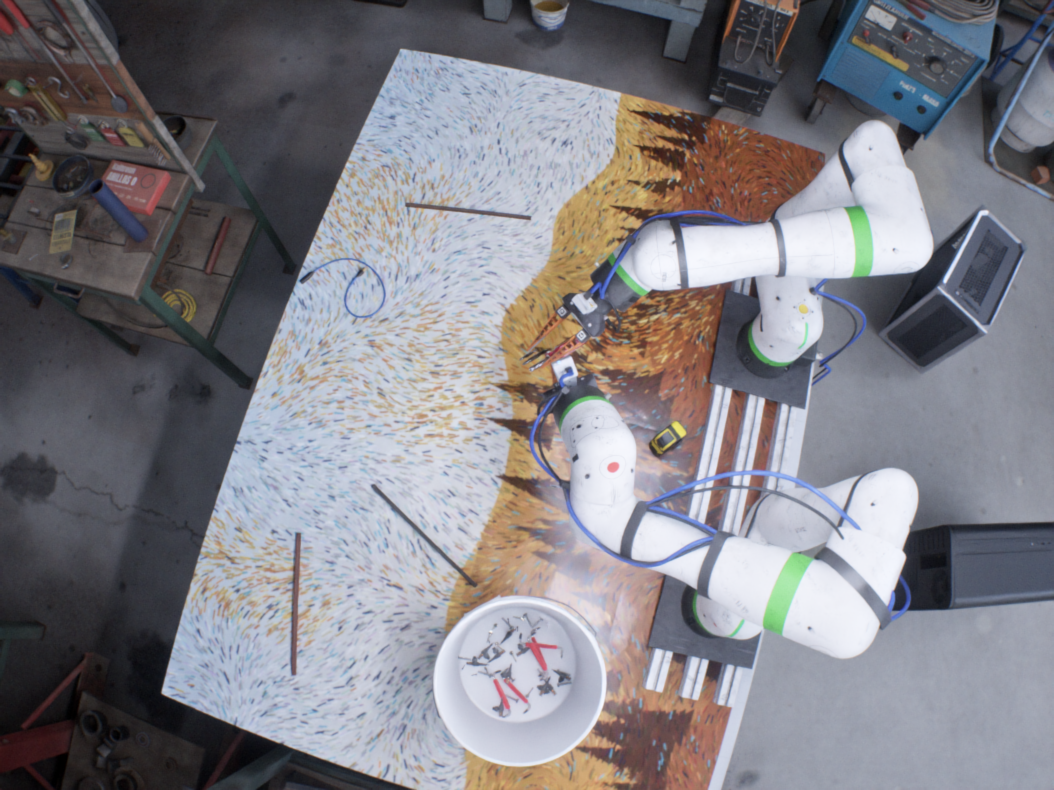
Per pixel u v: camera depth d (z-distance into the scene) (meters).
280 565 1.609
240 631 1.566
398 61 1.990
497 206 1.852
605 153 1.898
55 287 1.718
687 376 1.730
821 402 2.480
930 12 2.023
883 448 2.434
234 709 1.516
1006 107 2.579
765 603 0.975
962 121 2.853
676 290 1.790
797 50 2.928
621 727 1.513
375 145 1.907
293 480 1.662
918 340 2.373
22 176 2.648
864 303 2.585
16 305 2.593
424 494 1.654
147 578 2.309
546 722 1.447
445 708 1.234
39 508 2.368
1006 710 2.158
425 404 1.711
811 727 2.176
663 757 1.493
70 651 2.229
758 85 2.567
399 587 1.598
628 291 1.345
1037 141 2.661
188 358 2.524
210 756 2.147
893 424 2.458
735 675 1.503
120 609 2.277
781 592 0.964
